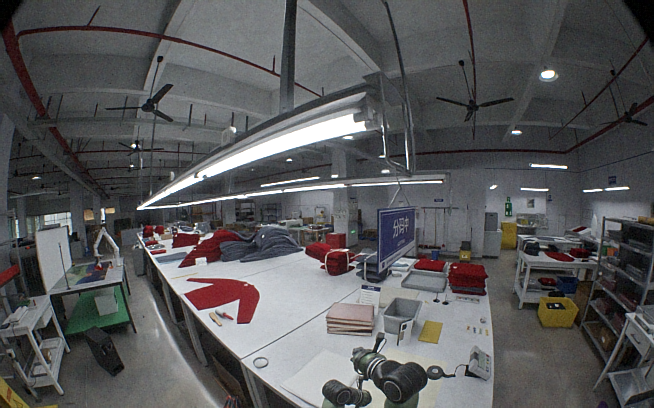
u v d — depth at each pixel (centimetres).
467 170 515.8
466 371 72.6
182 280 210.2
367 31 265.5
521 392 96.8
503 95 381.8
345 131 60.4
